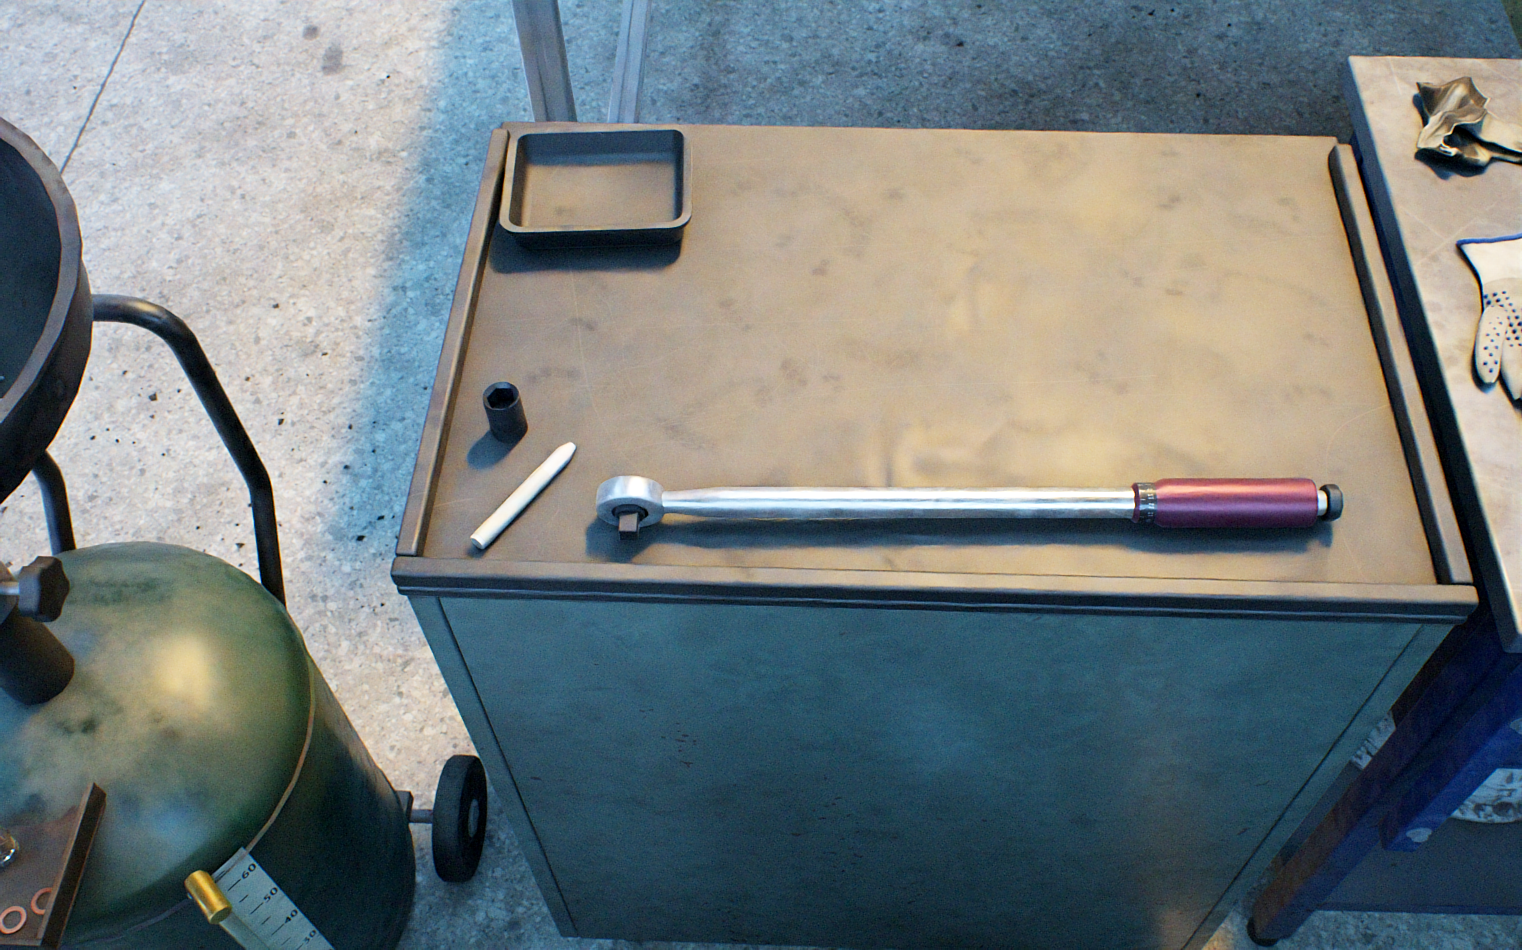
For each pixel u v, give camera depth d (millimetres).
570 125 1190
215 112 2535
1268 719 1044
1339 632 935
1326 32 2635
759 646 980
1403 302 1276
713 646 983
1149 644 957
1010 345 1046
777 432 1002
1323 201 1130
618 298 1076
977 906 1411
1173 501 927
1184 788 1153
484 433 1003
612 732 1105
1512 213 1239
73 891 1034
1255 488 930
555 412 1014
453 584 923
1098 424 1003
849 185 1145
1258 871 1303
